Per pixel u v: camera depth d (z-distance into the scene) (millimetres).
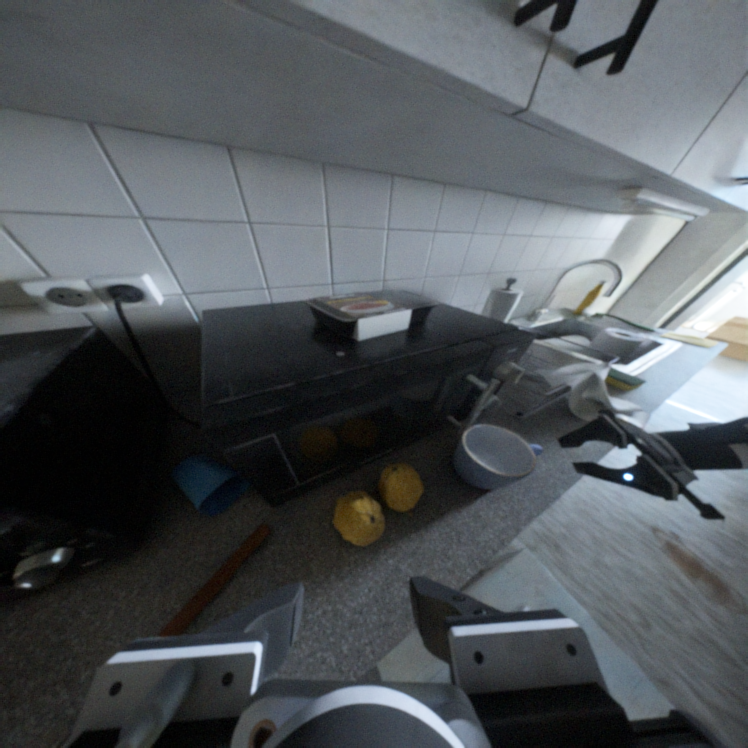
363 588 259
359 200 475
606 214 937
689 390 1968
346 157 375
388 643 225
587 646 70
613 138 291
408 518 325
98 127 285
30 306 354
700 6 233
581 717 58
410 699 50
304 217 449
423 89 192
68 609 238
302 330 343
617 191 554
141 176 324
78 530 213
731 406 1791
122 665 64
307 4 126
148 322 439
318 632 230
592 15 193
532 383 637
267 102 220
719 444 250
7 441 184
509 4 164
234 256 436
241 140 319
